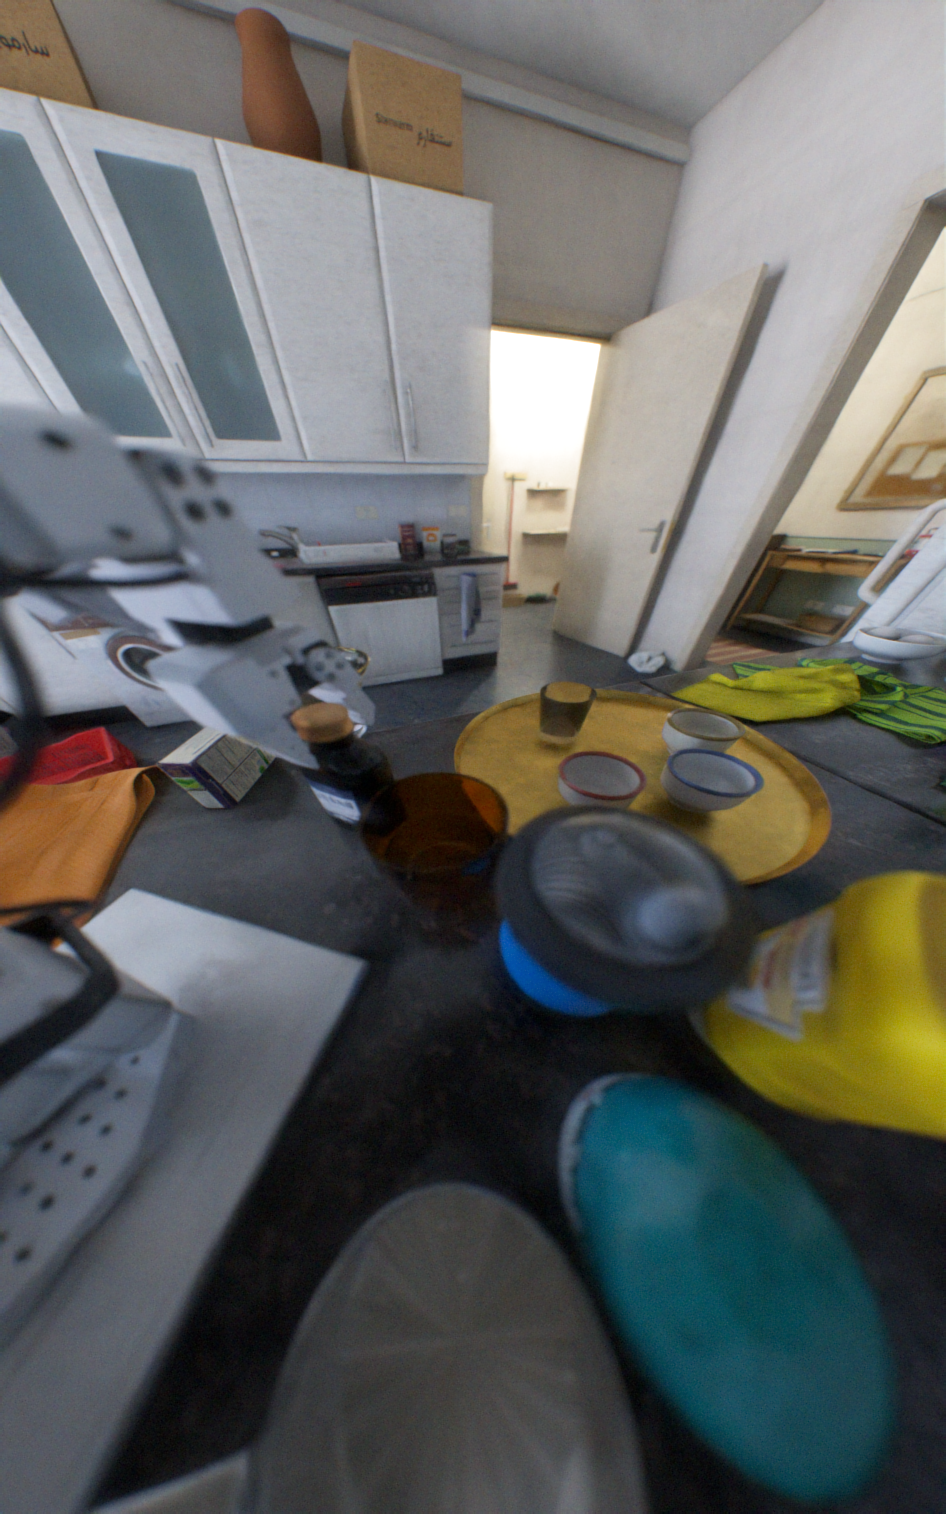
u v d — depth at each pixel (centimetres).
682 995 8.5
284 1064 15.4
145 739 182.9
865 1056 8.3
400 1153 13.9
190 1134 13.7
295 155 114.4
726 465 180.4
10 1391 9.7
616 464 213.8
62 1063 12.7
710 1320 7.8
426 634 214.5
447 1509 8.9
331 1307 9.8
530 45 123.2
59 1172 12.1
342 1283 10.2
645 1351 8.0
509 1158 13.8
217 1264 11.9
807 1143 14.0
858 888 11.4
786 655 59.0
